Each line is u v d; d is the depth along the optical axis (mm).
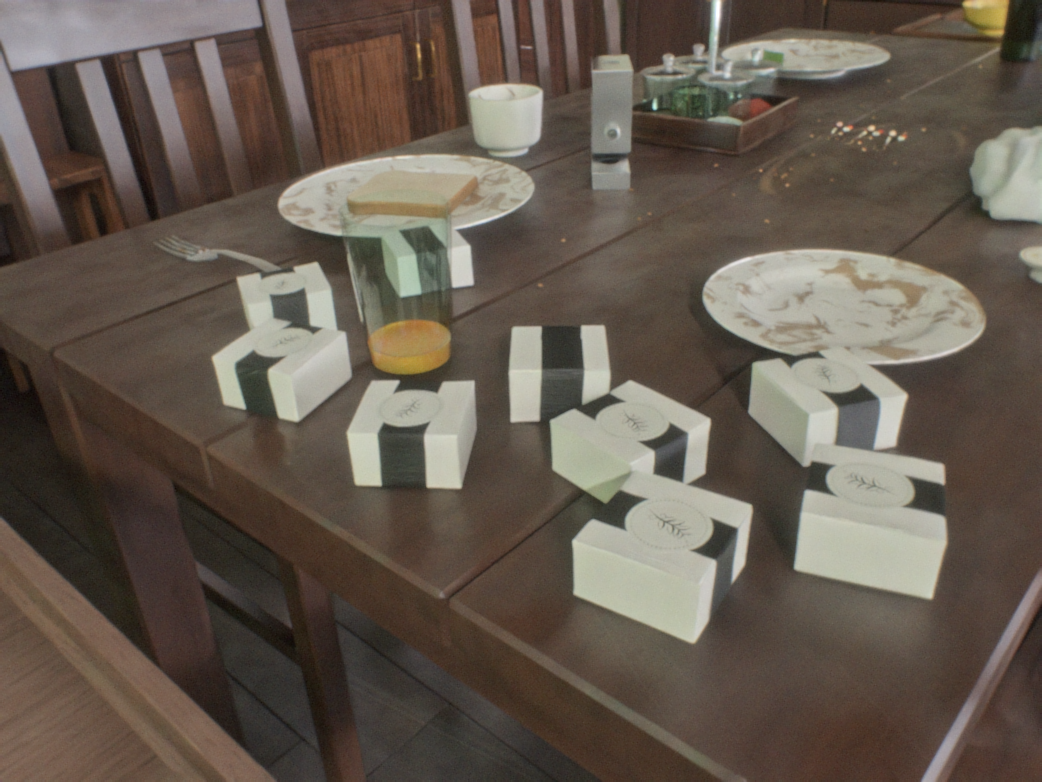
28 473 1832
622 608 386
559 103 1237
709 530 382
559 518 449
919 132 1031
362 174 914
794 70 1271
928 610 384
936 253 721
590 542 381
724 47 1550
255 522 613
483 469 489
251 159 2523
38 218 1031
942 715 337
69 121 2502
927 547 376
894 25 3302
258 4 1202
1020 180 759
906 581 388
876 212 809
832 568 399
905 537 377
